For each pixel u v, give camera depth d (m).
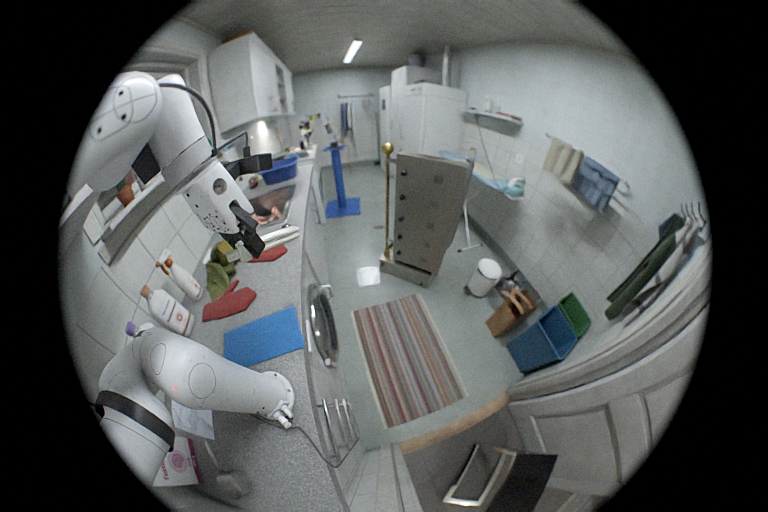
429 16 0.504
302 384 0.345
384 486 0.279
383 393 1.030
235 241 0.251
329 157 3.641
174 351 0.099
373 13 0.505
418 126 1.770
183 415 0.183
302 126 1.605
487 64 0.942
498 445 0.677
